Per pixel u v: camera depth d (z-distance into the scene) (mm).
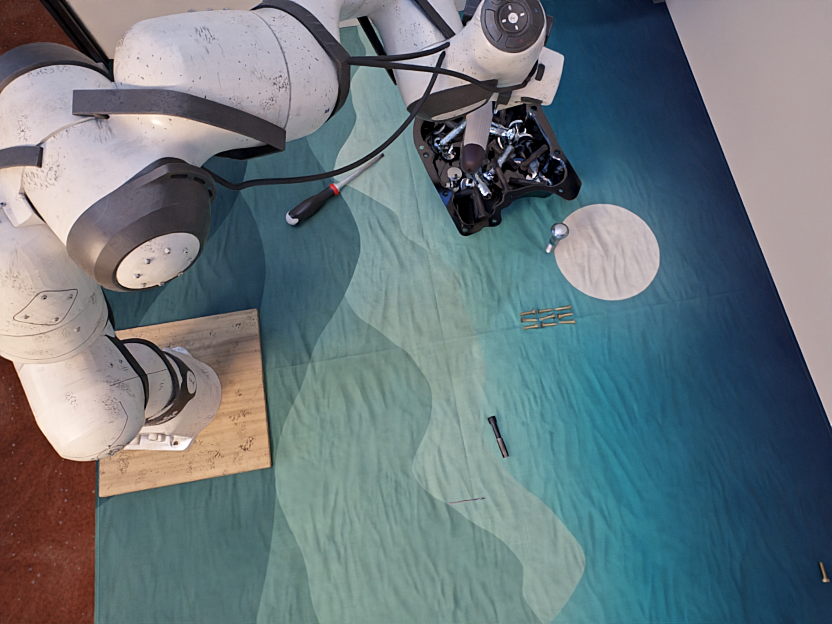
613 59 1230
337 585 916
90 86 434
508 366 1024
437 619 900
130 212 398
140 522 947
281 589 915
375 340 1041
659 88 1206
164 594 914
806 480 962
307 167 1153
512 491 959
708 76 1166
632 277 1076
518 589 913
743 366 1022
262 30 442
